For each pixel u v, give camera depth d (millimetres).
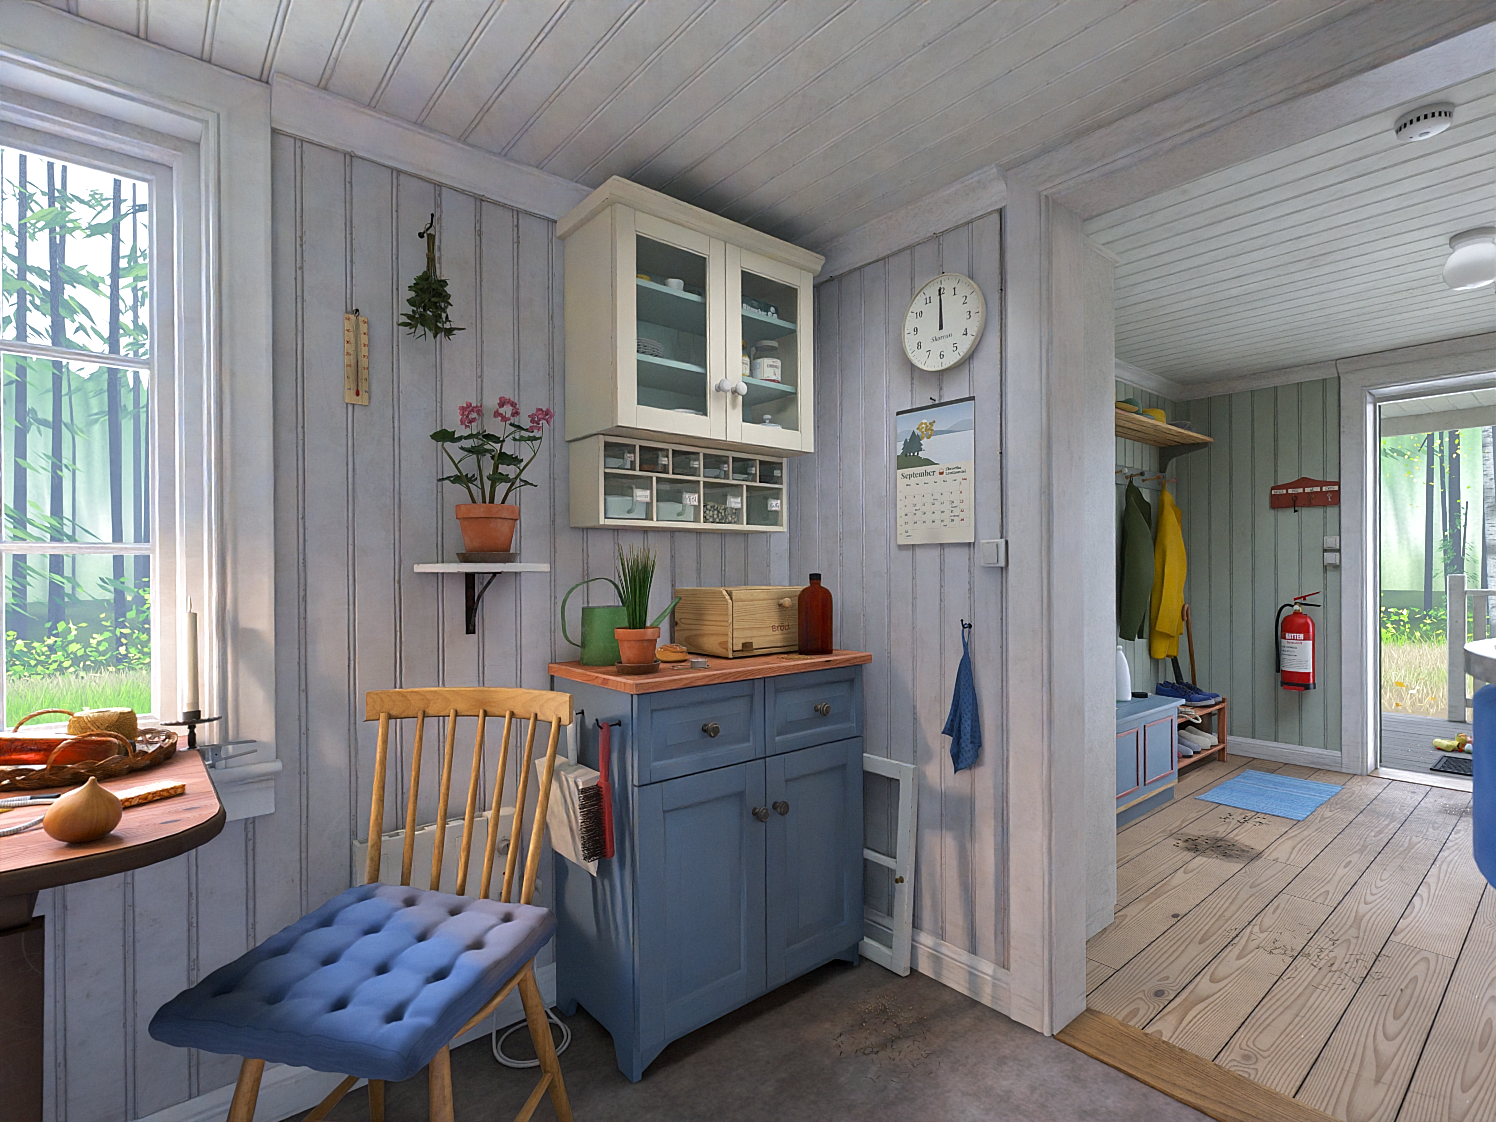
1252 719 4112
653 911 1531
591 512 1749
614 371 1645
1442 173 1979
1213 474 4249
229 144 1374
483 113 1504
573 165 1699
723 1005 1652
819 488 2231
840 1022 1725
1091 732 2114
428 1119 1427
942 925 1905
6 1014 775
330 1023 918
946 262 1881
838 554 2172
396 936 1119
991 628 1789
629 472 1774
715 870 1639
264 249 1407
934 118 1528
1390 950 2035
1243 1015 1744
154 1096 1314
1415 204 2149
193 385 1417
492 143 1609
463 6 1218
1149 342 3459
